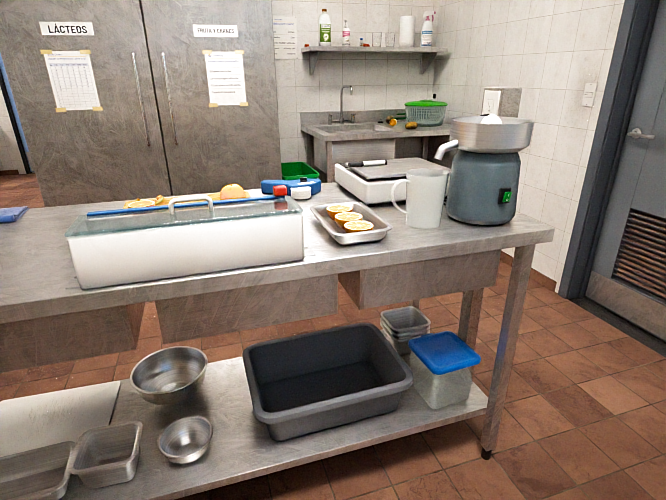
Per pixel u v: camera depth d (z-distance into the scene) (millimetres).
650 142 2080
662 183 2050
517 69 2718
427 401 1475
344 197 1430
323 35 3113
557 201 2547
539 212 2698
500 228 1134
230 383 1569
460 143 1093
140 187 2511
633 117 2145
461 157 1127
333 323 2340
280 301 1047
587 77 2244
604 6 2100
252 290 1011
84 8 2111
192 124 2469
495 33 2868
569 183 2445
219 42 2352
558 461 1496
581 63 2267
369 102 3584
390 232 1113
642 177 2141
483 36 2988
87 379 1922
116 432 1255
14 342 885
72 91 2227
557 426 1645
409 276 1142
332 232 1002
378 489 1404
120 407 1459
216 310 1002
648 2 1950
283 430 1285
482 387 1854
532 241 1125
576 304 2510
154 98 2358
